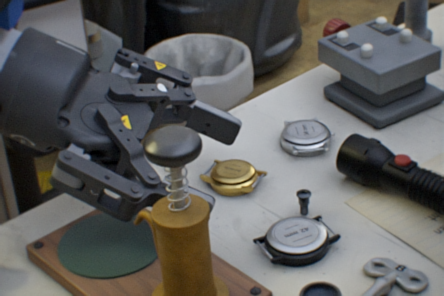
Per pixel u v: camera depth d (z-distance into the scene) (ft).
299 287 2.093
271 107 2.734
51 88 2.140
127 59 2.389
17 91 2.136
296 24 9.138
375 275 2.092
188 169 2.500
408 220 2.264
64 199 2.422
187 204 1.876
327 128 2.549
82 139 2.147
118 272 2.100
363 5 10.409
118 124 2.187
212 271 1.967
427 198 2.238
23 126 2.168
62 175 2.091
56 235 2.232
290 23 9.040
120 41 6.436
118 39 6.471
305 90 2.803
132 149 2.147
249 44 8.852
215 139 2.410
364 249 2.187
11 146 5.432
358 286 2.084
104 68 6.066
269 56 8.982
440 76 2.822
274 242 2.162
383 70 2.529
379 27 2.718
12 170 6.625
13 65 2.136
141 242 2.182
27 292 2.135
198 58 8.008
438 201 2.217
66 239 2.209
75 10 5.678
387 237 2.217
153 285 2.065
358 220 2.277
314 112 2.697
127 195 2.072
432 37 2.907
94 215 2.280
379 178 2.317
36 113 2.146
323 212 2.311
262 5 8.852
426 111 2.665
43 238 2.226
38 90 2.137
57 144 2.179
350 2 10.492
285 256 2.139
